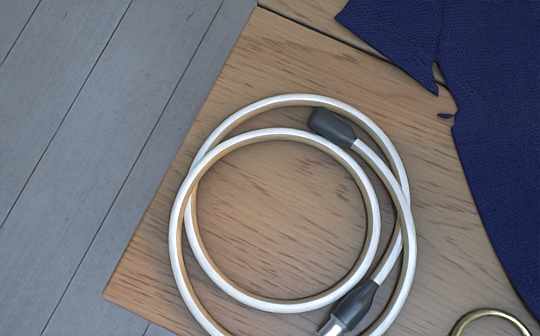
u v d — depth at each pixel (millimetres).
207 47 1206
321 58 411
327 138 392
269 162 396
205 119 402
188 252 384
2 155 1160
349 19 414
